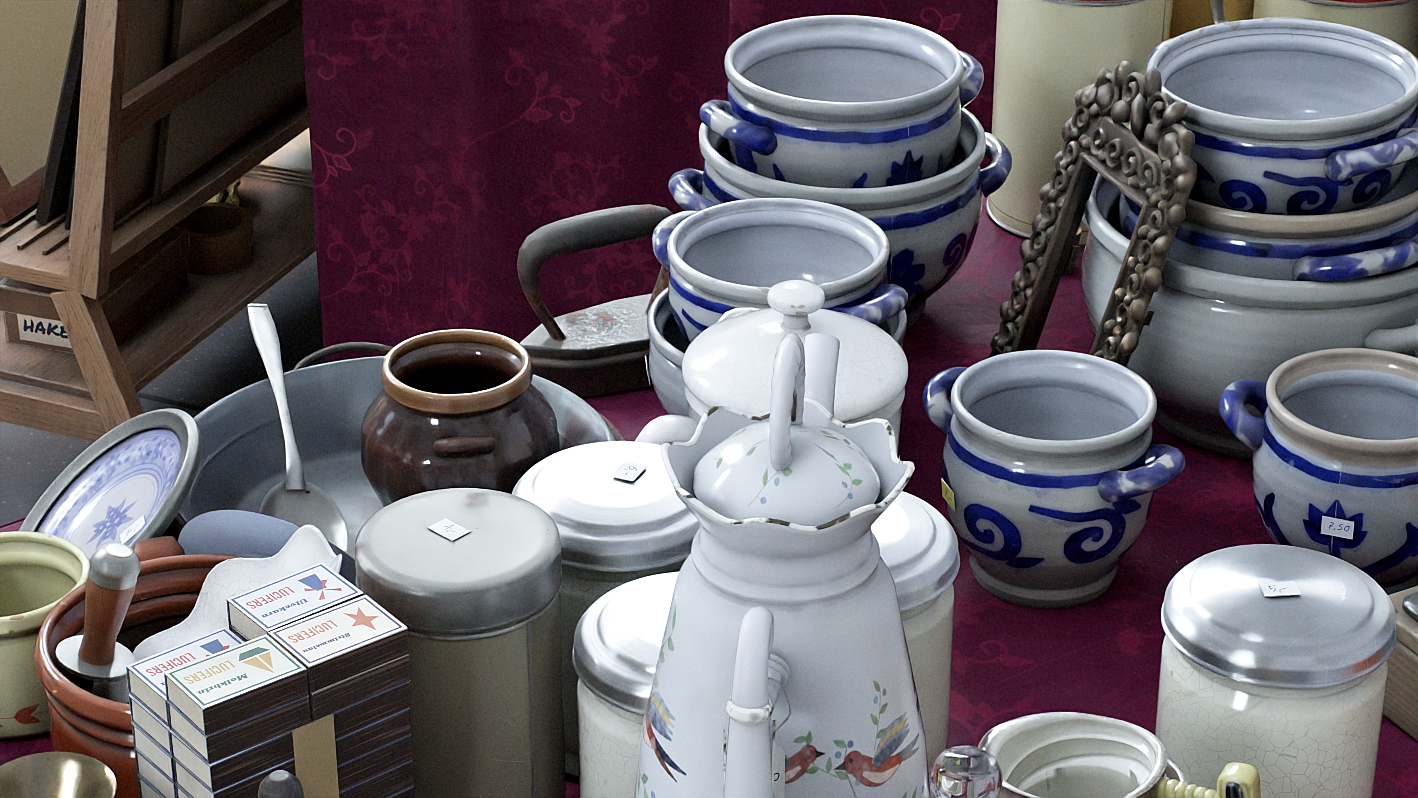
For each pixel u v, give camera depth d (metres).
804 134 1.961
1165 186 1.803
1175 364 1.856
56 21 3.415
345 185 3.131
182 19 3.222
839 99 2.104
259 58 3.433
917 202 1.979
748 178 1.979
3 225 3.291
